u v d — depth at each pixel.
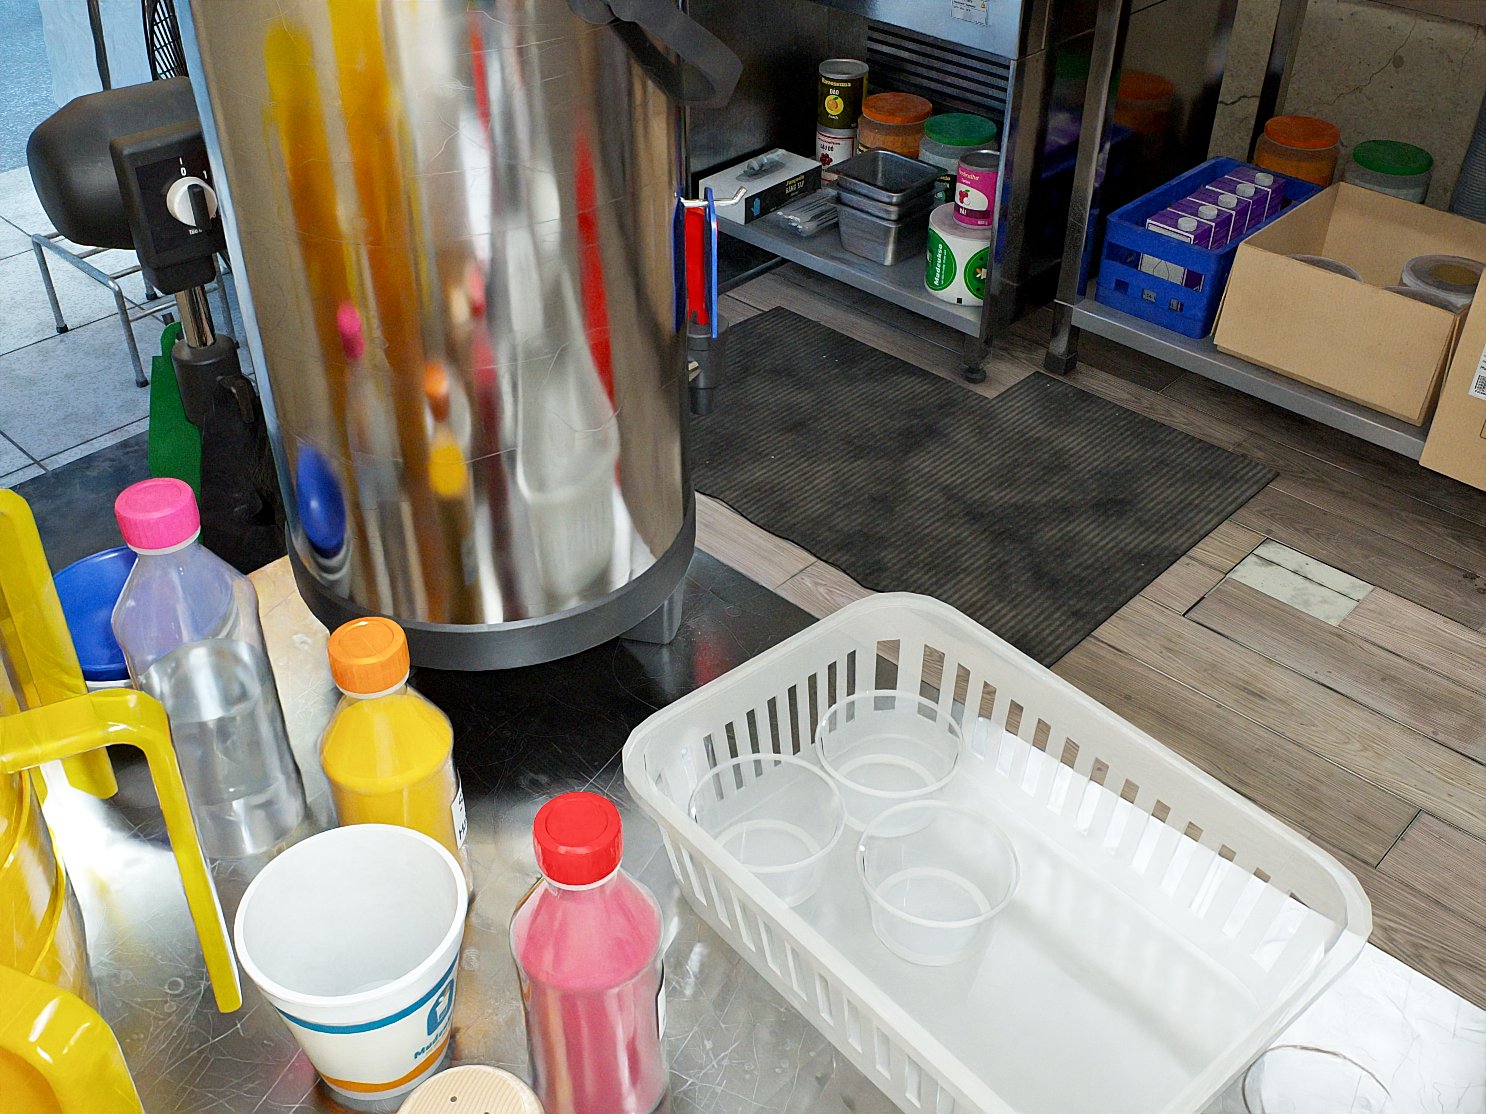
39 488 2.428
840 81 2.972
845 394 2.673
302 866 0.644
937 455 2.514
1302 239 2.601
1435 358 2.257
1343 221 2.645
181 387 1.220
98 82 2.674
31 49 4.180
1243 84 3.118
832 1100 0.644
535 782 0.797
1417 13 2.815
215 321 2.891
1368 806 1.876
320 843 0.644
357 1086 0.633
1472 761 1.941
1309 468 2.496
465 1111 0.515
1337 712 2.015
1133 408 2.648
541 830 0.550
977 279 2.643
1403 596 2.219
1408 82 2.882
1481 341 2.100
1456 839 1.832
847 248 2.847
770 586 2.230
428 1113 0.516
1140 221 2.685
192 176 1.064
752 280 3.044
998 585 2.228
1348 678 2.071
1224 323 2.478
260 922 0.626
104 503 2.394
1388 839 1.831
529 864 0.751
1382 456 2.527
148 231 1.062
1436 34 2.807
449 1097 0.520
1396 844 1.825
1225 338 2.486
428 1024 0.622
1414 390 2.296
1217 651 2.116
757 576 2.250
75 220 1.065
